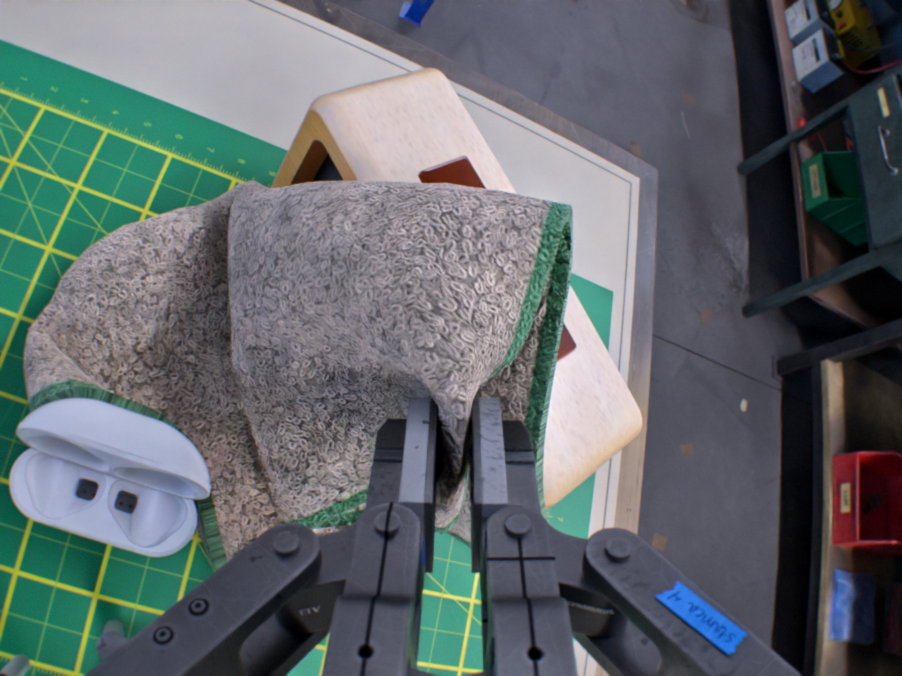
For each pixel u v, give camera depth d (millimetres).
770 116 1976
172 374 198
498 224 148
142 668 94
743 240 1698
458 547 240
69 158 216
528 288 151
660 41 1807
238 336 178
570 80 1566
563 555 122
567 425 183
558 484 177
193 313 199
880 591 1347
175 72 246
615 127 1588
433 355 147
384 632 97
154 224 193
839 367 1483
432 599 230
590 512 270
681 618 104
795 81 1732
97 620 181
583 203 323
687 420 1415
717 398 1479
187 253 196
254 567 113
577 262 310
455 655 227
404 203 153
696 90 1812
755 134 1894
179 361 198
